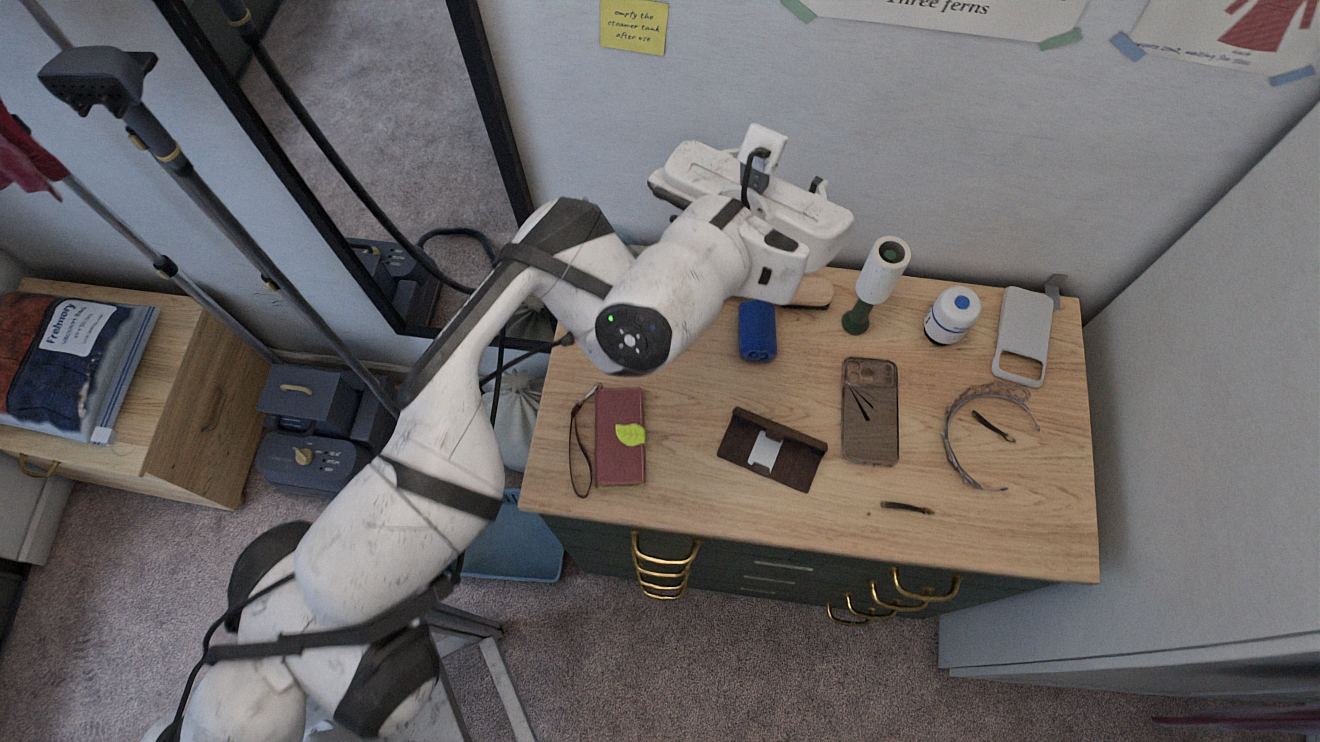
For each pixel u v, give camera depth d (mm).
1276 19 670
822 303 1149
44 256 1655
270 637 617
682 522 1050
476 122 1006
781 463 1076
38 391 1437
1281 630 711
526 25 855
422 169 1124
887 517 1048
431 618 1237
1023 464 1075
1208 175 897
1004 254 1136
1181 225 998
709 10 800
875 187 1036
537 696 1746
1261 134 815
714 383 1132
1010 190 997
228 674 600
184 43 906
